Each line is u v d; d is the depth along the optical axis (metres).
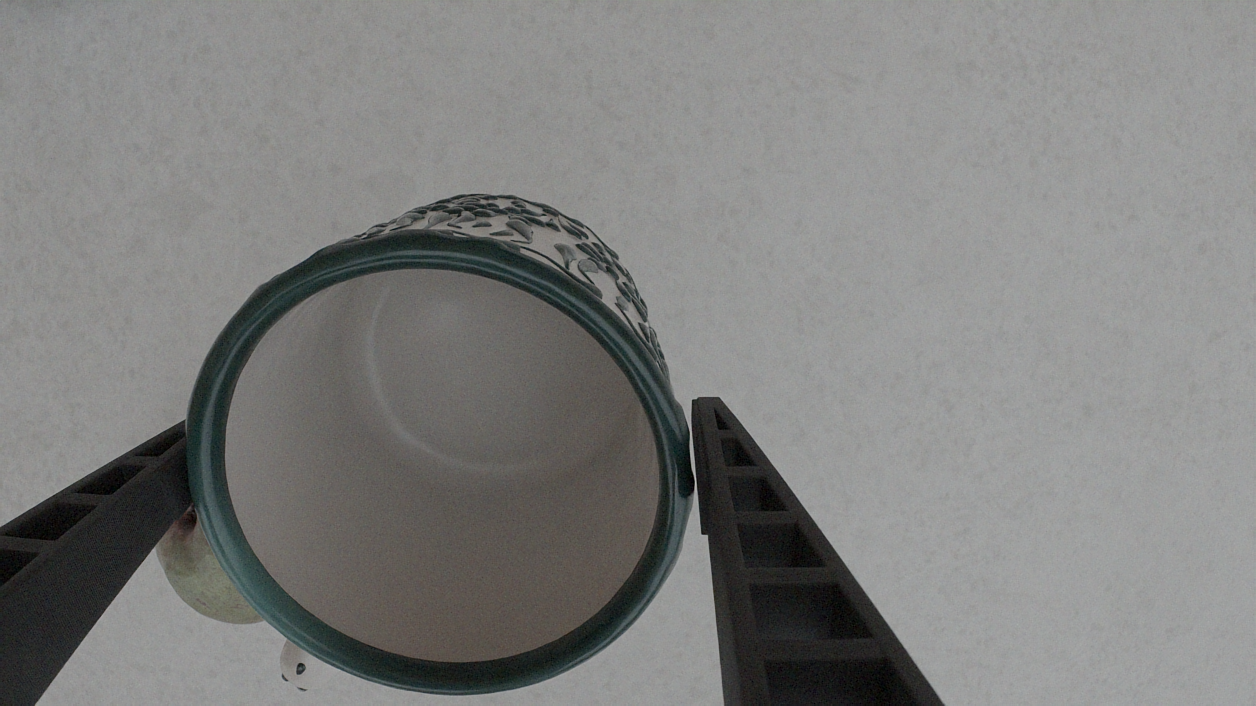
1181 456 0.333
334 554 0.145
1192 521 0.338
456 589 0.155
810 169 0.306
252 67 0.290
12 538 0.091
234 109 0.292
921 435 0.325
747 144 0.303
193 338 0.304
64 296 0.299
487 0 0.291
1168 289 0.321
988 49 0.302
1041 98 0.306
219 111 0.292
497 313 0.190
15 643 0.080
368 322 0.188
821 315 0.315
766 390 0.319
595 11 0.293
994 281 0.316
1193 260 0.319
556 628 0.136
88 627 0.094
